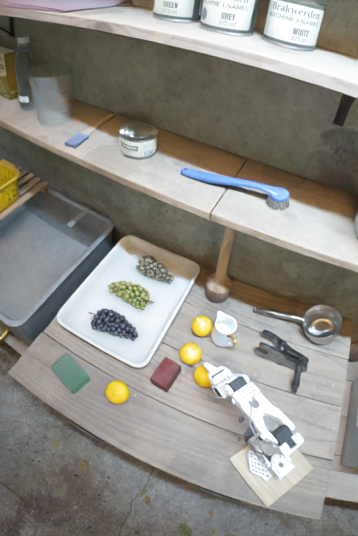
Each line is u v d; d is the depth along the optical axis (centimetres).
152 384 66.8
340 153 70.6
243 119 73.9
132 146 65.6
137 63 75.0
